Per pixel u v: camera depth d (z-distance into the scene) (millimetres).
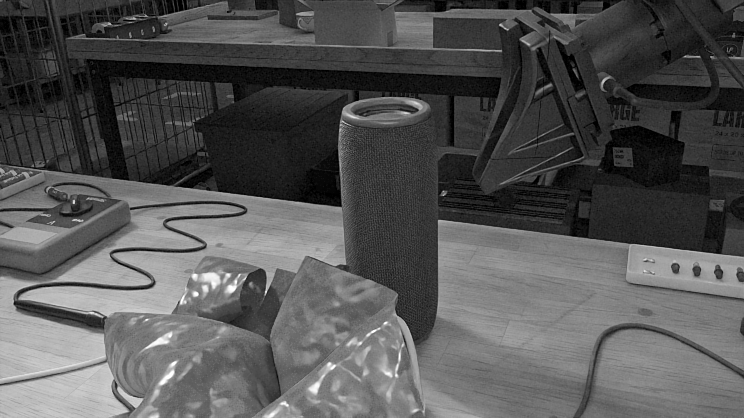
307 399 296
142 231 773
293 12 2336
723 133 3202
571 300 599
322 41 1972
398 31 2202
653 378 497
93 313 590
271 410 299
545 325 565
